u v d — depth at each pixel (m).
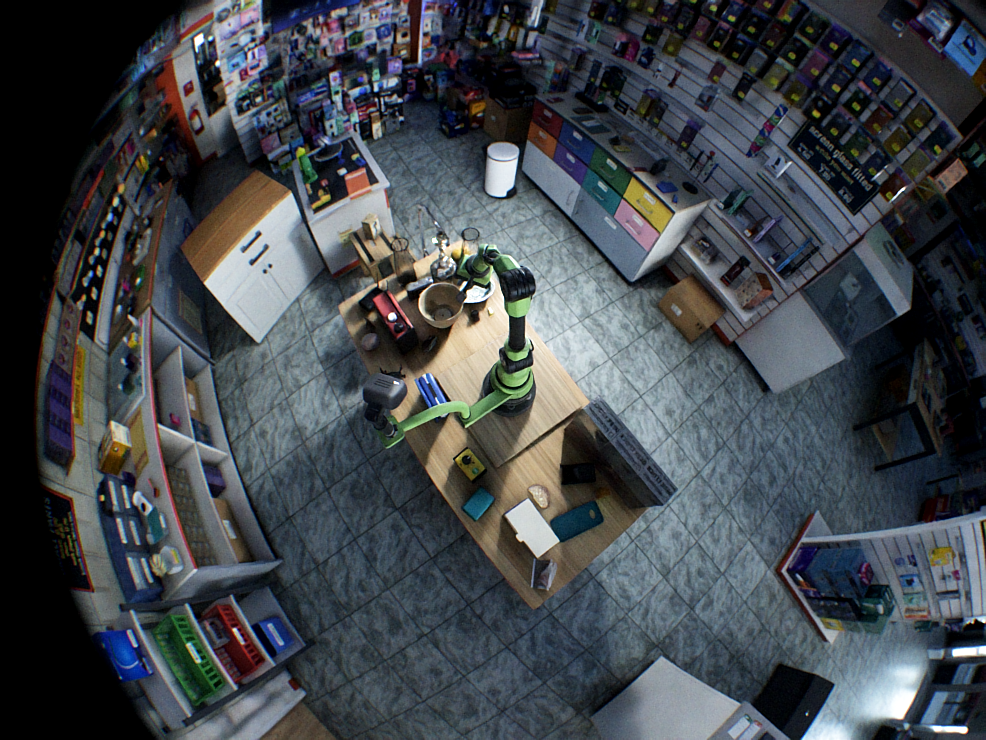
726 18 1.031
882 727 1.634
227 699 0.350
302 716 0.880
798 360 2.264
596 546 1.081
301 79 2.212
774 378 2.532
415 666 1.393
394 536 1.655
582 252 2.700
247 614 1.034
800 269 1.879
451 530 1.763
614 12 1.440
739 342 2.646
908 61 0.566
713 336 2.760
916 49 0.470
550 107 2.063
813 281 1.879
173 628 0.380
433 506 1.782
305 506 1.536
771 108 1.384
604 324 2.503
